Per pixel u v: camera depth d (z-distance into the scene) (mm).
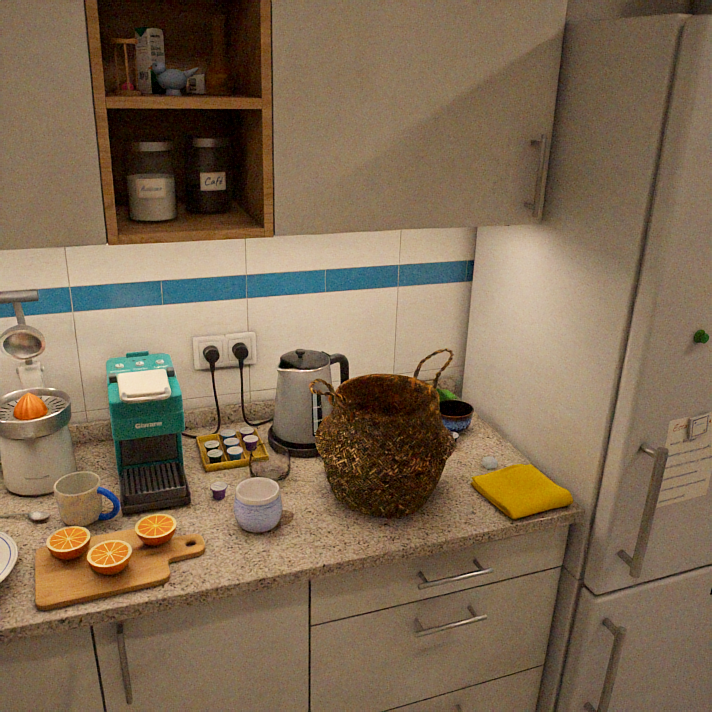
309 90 1249
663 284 1245
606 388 1402
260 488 1424
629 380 1335
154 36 1306
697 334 1314
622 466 1386
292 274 1717
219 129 1523
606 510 1440
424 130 1351
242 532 1370
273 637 1361
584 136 1383
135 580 1212
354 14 1227
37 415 1433
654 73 1191
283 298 1732
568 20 1721
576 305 1466
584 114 1376
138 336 1642
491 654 1607
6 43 1065
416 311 1876
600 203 1360
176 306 1647
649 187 1236
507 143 1422
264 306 1723
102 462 1597
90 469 1567
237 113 1442
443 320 1916
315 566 1282
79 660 1227
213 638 1311
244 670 1367
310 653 1412
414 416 1352
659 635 1646
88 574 1222
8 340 1434
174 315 1653
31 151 1132
